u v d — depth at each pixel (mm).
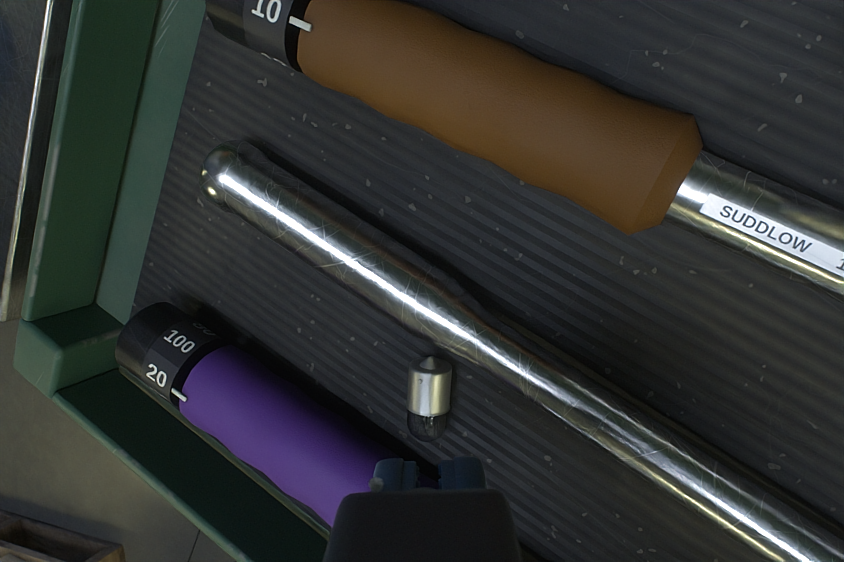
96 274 328
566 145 179
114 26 265
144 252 316
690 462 198
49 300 312
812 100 181
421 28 190
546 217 222
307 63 206
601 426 205
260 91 263
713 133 194
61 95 264
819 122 181
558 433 236
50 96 300
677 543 225
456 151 231
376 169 247
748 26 184
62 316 322
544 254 225
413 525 93
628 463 205
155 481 290
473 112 187
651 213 178
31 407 1956
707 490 195
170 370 268
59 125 269
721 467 199
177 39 279
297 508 306
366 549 87
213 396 262
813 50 179
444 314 221
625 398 222
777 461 205
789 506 196
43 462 1989
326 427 256
